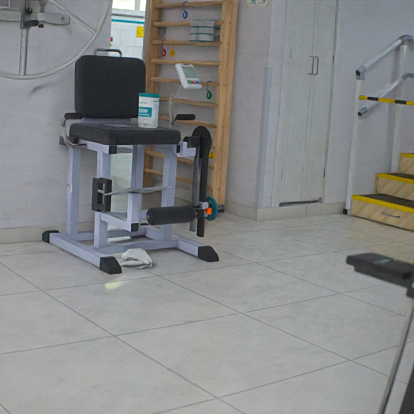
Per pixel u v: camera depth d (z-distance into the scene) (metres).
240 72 5.019
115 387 2.237
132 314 2.933
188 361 2.492
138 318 2.891
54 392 2.159
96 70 3.882
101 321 2.823
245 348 2.648
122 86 3.989
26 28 3.522
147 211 3.762
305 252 4.173
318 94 5.124
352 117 5.379
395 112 5.678
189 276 3.536
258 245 4.270
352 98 5.344
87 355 2.473
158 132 3.765
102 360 2.442
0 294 3.037
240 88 5.030
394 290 3.504
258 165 4.930
